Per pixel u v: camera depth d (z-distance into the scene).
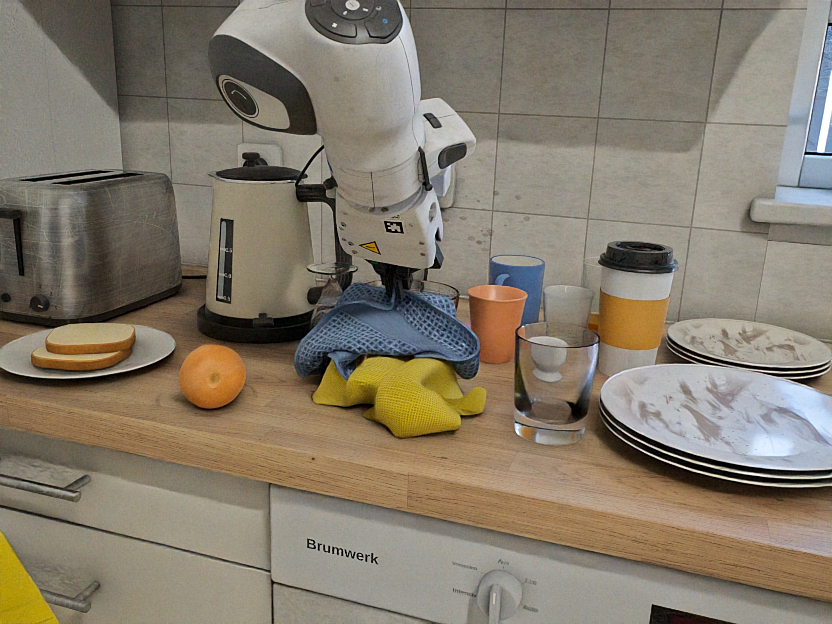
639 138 1.148
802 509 0.672
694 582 0.667
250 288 1.028
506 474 0.712
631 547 0.657
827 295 1.121
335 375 0.838
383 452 0.746
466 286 1.294
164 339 0.995
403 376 0.776
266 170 1.029
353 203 0.720
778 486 0.668
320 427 0.795
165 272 1.214
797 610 0.644
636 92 1.133
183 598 0.892
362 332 0.851
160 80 1.380
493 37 1.178
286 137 1.330
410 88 0.604
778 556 0.618
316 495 0.773
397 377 0.777
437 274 1.305
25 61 1.216
